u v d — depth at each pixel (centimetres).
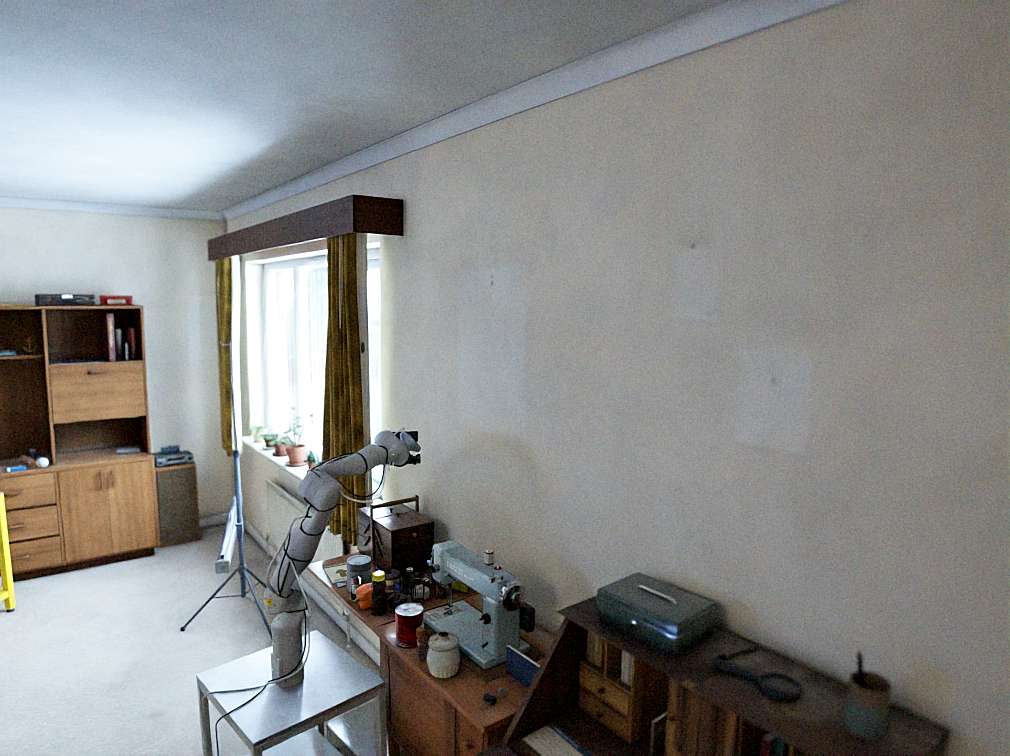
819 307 131.4
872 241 122.0
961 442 111.8
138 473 429.4
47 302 400.9
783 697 123.3
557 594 204.2
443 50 168.3
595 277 182.3
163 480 455.7
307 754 207.0
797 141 132.5
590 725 159.7
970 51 106.1
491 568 192.8
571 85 183.1
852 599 129.1
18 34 152.3
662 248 162.8
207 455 501.0
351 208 255.5
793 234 134.8
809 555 136.2
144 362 434.0
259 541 469.3
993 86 103.9
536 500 209.8
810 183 131.0
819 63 127.5
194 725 266.0
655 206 163.6
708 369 154.1
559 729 157.6
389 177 276.3
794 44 131.3
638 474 174.0
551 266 196.8
